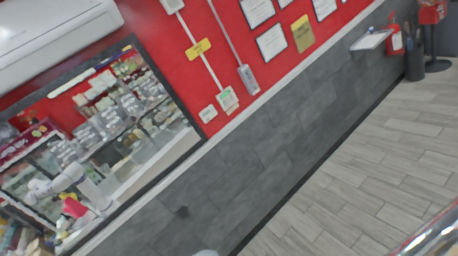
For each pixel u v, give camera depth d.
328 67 2.309
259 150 2.098
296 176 2.441
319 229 2.041
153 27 1.431
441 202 1.747
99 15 1.125
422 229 0.489
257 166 2.130
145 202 1.643
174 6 1.423
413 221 1.739
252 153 2.064
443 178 1.871
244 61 1.810
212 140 1.798
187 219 1.876
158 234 1.774
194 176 1.818
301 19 1.982
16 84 1.089
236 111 1.878
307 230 2.087
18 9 0.971
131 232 1.661
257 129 2.031
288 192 2.429
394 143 2.353
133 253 1.705
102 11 1.124
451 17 2.698
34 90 1.214
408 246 0.475
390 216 1.843
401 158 2.187
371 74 2.707
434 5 2.514
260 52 1.858
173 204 1.780
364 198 2.060
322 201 2.240
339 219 2.023
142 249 1.735
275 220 2.330
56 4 1.027
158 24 1.441
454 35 2.779
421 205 1.796
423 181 1.928
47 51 1.071
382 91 2.909
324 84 2.337
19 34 0.989
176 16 1.484
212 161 1.871
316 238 1.994
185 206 1.839
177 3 1.427
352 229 1.906
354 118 2.735
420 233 0.484
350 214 2.010
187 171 1.777
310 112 2.326
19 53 1.005
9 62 1.000
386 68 2.836
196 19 1.551
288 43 1.988
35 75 1.150
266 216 2.341
